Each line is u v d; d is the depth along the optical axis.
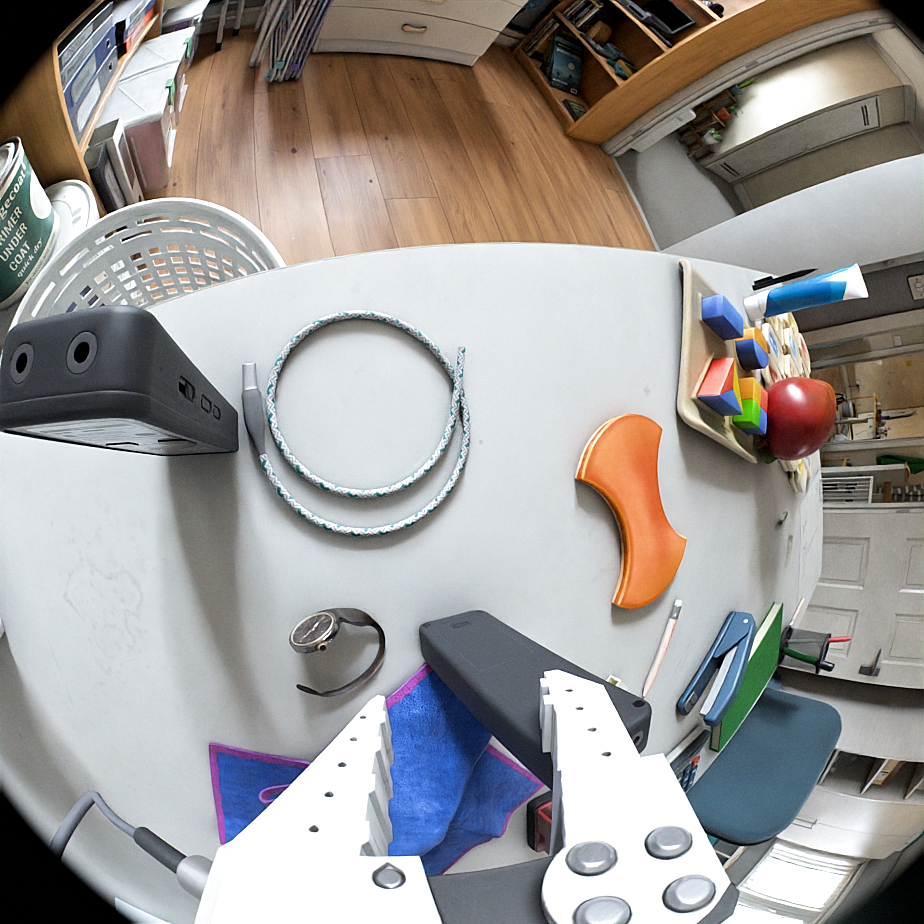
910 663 0.590
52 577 0.082
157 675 0.107
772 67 1.124
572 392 0.238
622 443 0.245
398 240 0.945
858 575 0.976
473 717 0.181
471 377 0.203
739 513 0.361
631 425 0.252
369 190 0.903
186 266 0.348
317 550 0.158
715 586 0.329
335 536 0.163
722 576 0.338
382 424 0.177
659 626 0.277
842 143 1.390
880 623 0.805
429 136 1.008
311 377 0.161
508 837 0.192
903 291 0.658
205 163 0.641
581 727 0.064
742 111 1.598
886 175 0.375
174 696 0.109
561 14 0.926
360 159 0.887
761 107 1.483
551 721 0.077
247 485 0.144
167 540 0.122
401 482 0.177
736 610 0.361
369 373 0.175
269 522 0.148
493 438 0.207
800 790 0.257
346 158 0.864
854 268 0.275
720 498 0.335
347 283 0.171
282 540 0.150
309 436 0.160
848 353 2.346
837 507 1.184
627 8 0.691
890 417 4.149
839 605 1.019
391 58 0.932
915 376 3.746
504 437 0.211
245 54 0.615
